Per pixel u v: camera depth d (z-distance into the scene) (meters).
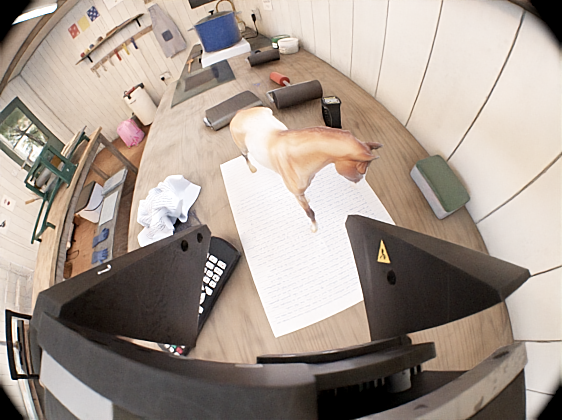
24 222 0.899
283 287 0.226
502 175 0.136
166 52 1.671
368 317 0.079
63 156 0.734
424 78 0.206
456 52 0.122
